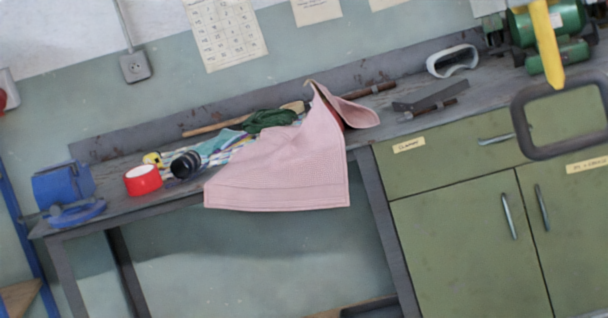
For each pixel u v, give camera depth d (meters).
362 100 4.055
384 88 4.071
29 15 4.230
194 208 4.389
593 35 3.700
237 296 4.470
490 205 3.660
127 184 3.775
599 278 3.706
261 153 3.783
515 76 3.774
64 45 4.253
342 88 4.220
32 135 4.342
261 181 3.624
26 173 4.379
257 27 4.209
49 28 4.240
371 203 3.686
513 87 3.665
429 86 3.846
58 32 4.242
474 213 3.668
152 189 3.771
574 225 3.666
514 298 3.733
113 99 4.296
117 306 4.499
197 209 4.389
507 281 3.720
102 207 3.726
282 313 4.481
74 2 4.213
